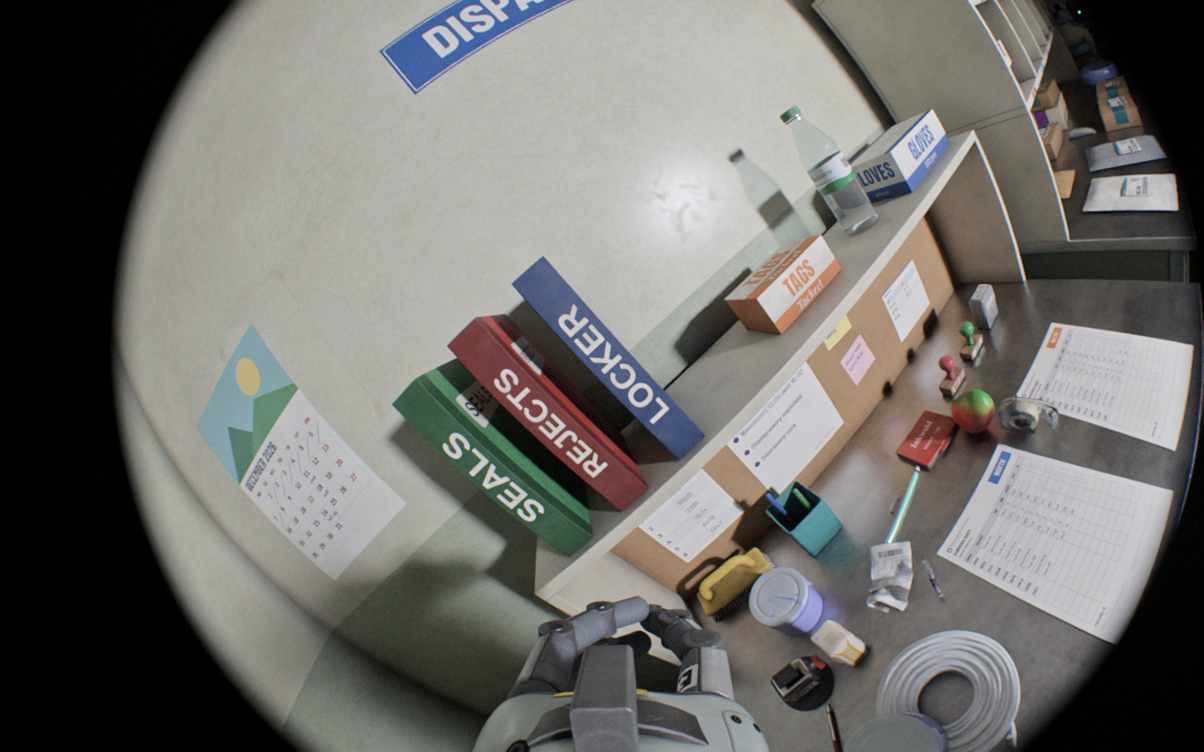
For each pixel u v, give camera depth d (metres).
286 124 0.334
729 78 0.541
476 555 0.506
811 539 0.498
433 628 0.490
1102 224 0.375
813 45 0.583
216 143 0.279
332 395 0.418
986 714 0.140
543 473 0.379
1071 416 0.319
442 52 0.401
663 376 0.565
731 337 0.532
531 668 0.092
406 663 0.474
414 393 0.282
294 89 0.325
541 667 0.093
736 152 0.560
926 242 0.682
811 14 0.575
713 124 0.543
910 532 0.421
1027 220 0.511
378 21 0.353
